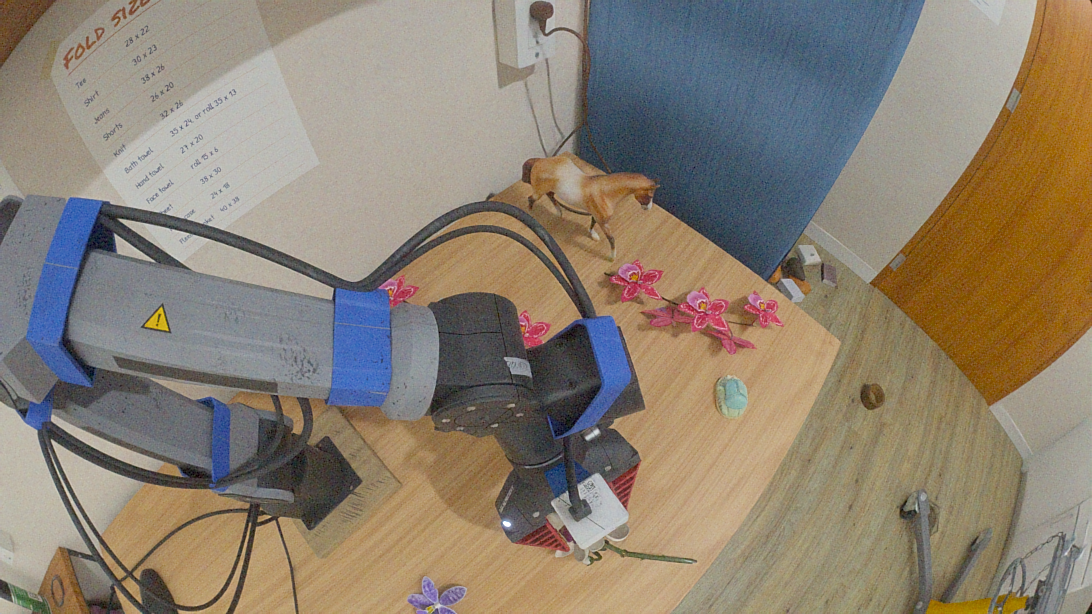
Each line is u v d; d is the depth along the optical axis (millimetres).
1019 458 838
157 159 253
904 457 1013
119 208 96
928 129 852
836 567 858
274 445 195
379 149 465
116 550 308
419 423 459
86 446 106
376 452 439
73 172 176
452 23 410
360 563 367
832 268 1447
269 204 391
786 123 433
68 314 73
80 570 273
